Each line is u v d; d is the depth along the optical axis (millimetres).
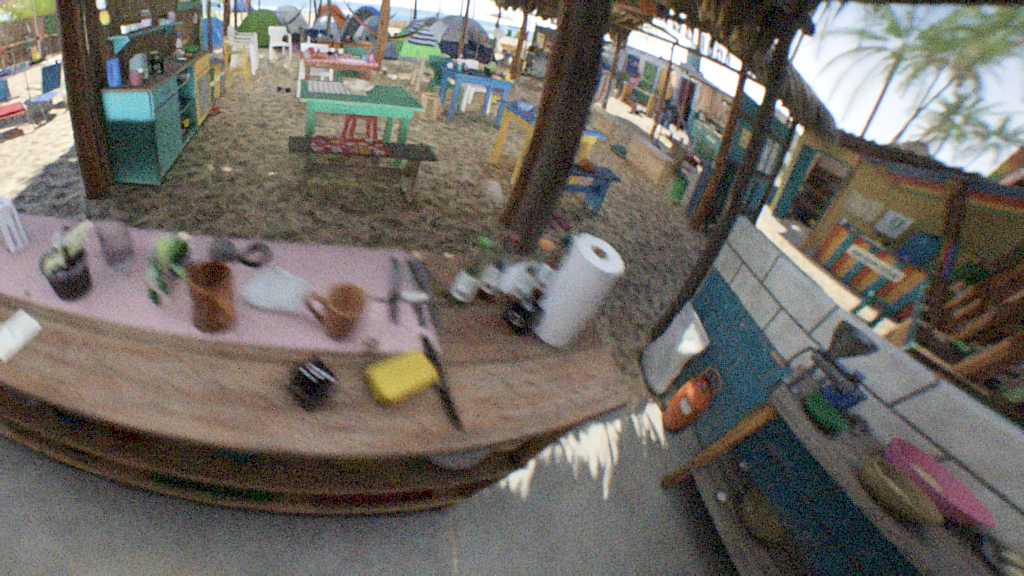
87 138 2594
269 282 775
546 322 585
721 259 765
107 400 526
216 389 563
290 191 3042
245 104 5236
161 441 782
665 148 4690
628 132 5312
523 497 823
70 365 579
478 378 544
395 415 504
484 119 5032
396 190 3074
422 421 487
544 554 523
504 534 702
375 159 3630
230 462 741
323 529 906
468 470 650
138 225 2595
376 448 455
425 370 543
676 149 3447
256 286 765
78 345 622
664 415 755
